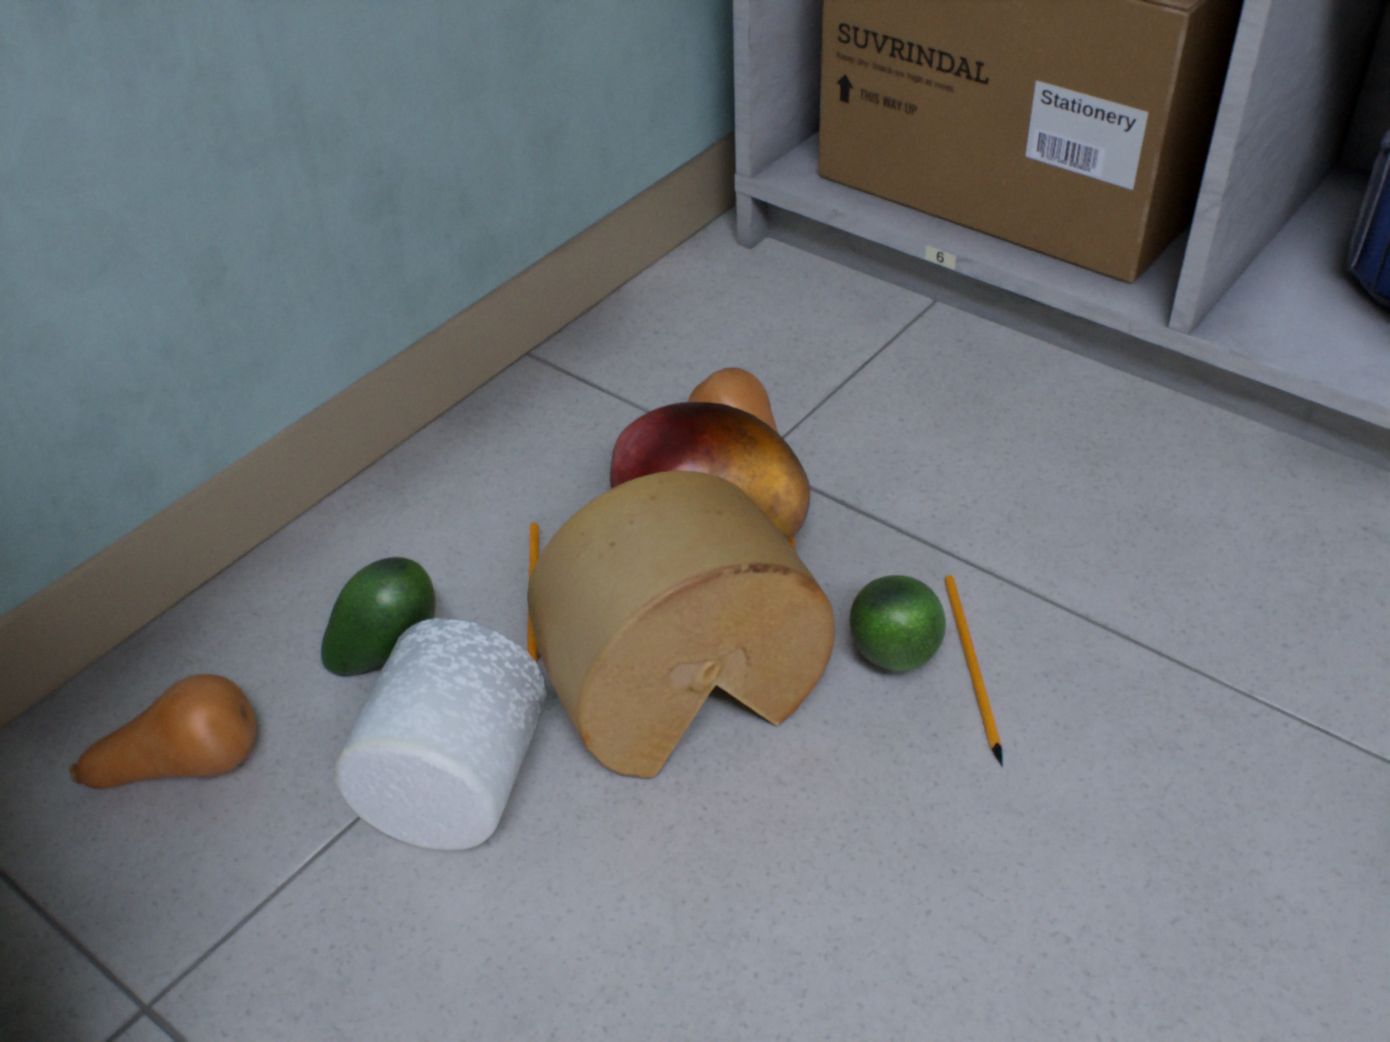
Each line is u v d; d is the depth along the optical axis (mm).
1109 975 819
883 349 1269
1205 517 1095
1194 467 1138
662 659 859
